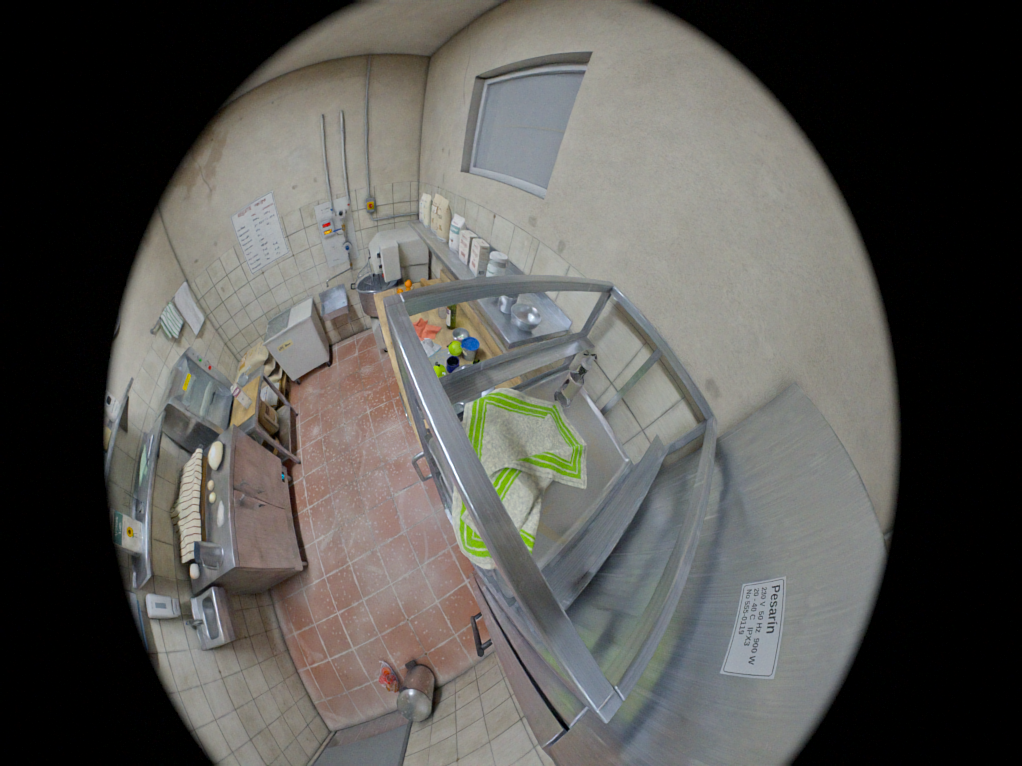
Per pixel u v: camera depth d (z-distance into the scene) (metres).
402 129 0.705
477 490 0.145
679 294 0.356
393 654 1.058
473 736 0.528
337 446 1.590
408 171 1.087
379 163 0.872
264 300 0.975
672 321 0.406
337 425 1.666
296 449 1.431
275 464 1.041
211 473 0.433
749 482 0.177
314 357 1.625
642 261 0.402
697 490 0.230
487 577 0.658
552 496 0.522
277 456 1.181
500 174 0.670
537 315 0.658
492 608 0.571
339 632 0.984
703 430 0.383
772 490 0.120
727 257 0.201
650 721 0.069
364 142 0.628
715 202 0.153
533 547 0.455
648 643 0.117
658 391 0.523
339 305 1.674
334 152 0.536
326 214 0.926
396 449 1.751
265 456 0.928
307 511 1.274
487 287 0.276
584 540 0.341
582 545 0.336
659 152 0.180
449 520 1.630
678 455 0.519
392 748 0.459
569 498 0.531
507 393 0.592
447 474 0.477
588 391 0.787
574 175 0.403
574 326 0.720
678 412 0.482
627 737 0.069
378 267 1.345
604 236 0.455
